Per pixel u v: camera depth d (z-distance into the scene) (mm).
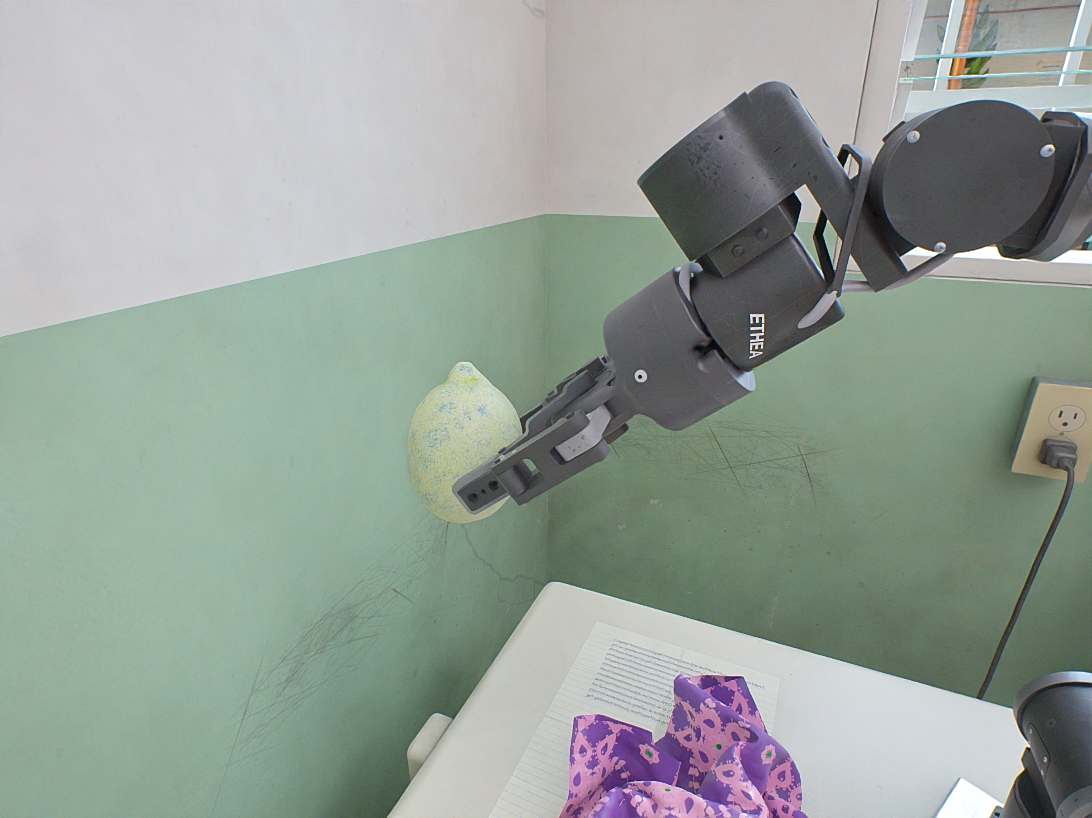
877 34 702
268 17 446
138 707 435
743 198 267
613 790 406
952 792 451
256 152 454
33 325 341
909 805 458
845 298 801
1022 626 855
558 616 646
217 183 429
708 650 600
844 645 977
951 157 235
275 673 554
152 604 433
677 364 292
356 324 581
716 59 765
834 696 549
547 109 872
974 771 482
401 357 653
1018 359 747
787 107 257
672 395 300
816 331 289
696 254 290
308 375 535
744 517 970
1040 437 727
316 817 640
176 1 385
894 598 916
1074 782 314
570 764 435
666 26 775
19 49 317
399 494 688
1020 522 810
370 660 686
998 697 905
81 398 370
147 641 434
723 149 264
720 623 1058
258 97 449
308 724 606
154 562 429
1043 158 226
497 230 800
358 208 560
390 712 740
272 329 492
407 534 715
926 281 757
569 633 623
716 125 263
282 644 556
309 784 621
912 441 829
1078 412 703
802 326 281
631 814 401
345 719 660
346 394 584
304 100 487
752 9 732
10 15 312
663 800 392
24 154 326
